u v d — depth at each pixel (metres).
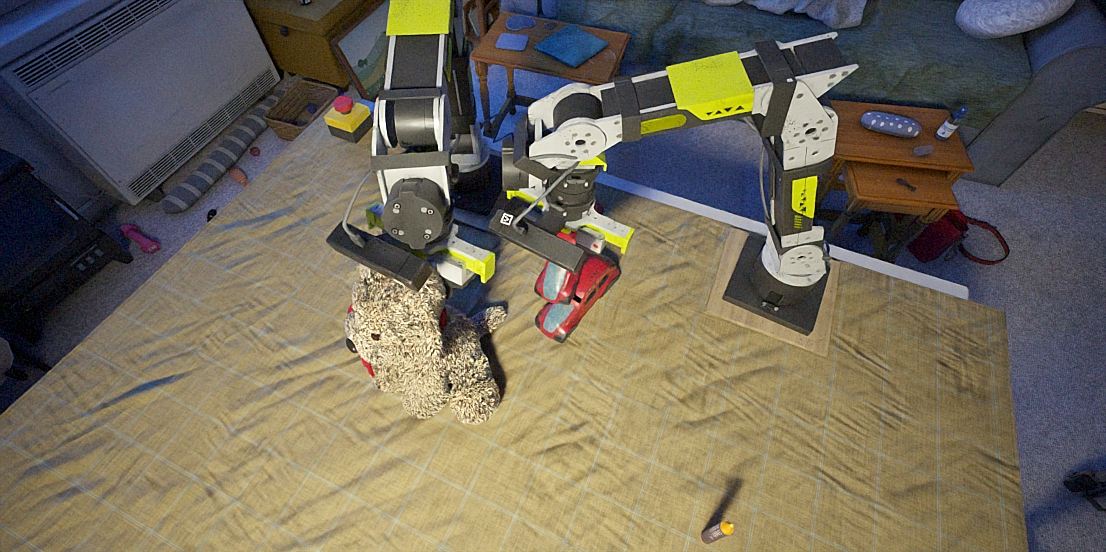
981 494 0.704
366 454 0.746
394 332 0.611
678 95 0.539
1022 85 1.717
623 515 0.694
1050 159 2.120
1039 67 1.684
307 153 1.110
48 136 1.755
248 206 1.025
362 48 2.303
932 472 0.720
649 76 0.570
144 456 0.751
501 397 0.791
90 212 1.995
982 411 0.767
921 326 0.848
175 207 1.988
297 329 0.865
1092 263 1.827
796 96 0.521
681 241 0.956
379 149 0.531
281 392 0.802
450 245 0.632
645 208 1.003
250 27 2.177
